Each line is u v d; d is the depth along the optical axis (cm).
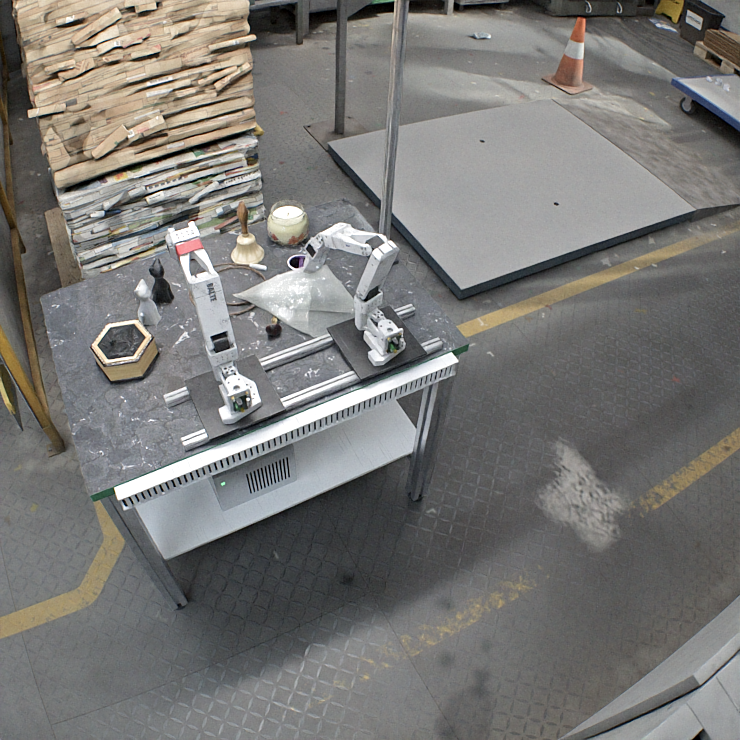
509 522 190.3
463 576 178.6
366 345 133.7
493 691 157.1
